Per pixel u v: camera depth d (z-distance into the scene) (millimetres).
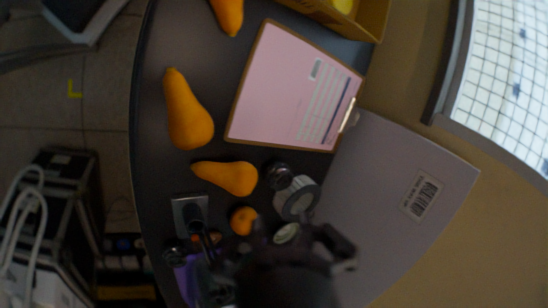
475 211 312
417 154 395
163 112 256
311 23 316
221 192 387
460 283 290
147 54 205
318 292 91
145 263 1003
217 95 294
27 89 359
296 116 398
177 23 208
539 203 149
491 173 287
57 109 559
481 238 280
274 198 477
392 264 411
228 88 298
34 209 276
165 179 304
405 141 422
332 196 609
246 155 380
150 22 186
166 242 363
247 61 291
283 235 592
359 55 419
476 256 278
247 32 269
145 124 247
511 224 213
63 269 253
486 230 273
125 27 647
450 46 345
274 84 336
